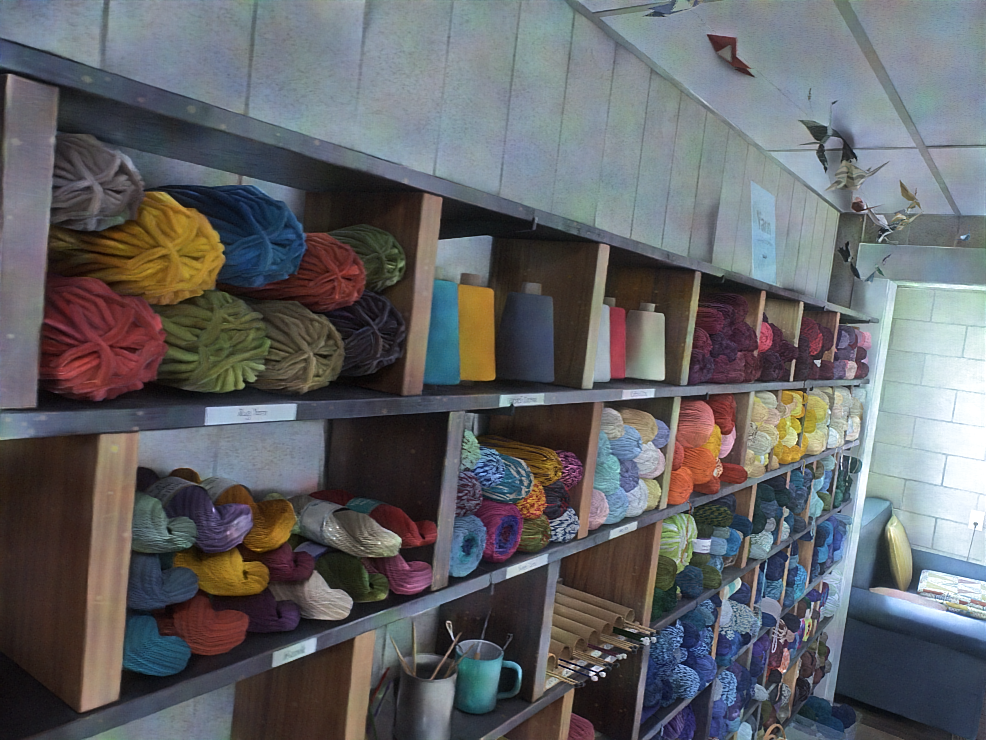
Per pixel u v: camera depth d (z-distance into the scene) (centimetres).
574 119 164.8
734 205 249.3
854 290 357.5
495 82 141.4
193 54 93.5
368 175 87.7
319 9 107.6
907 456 495.7
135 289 69.2
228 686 110.8
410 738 118.3
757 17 153.7
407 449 110.1
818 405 275.8
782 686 306.8
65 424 63.5
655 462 162.2
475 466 115.1
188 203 78.6
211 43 95.2
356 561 99.5
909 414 495.2
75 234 69.6
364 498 109.6
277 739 104.9
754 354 206.9
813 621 329.1
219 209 76.0
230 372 75.5
